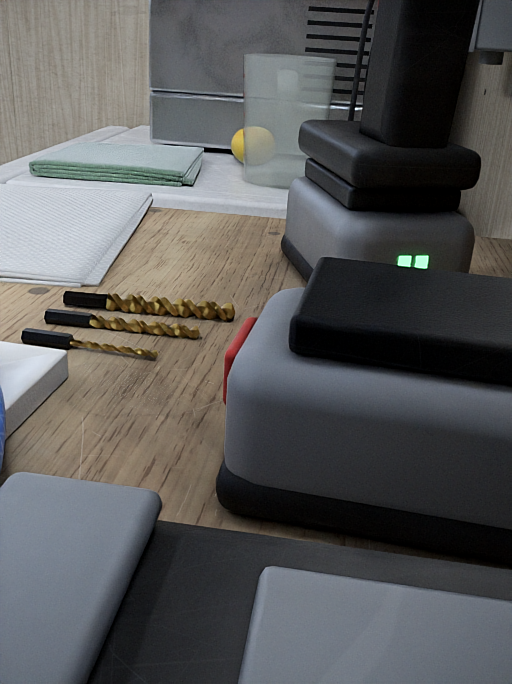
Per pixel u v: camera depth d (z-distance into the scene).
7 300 0.359
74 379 0.285
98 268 0.401
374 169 0.329
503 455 0.182
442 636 0.101
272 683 0.093
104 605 0.104
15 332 0.324
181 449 0.243
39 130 1.413
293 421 0.192
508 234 0.725
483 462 0.184
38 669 0.093
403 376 0.187
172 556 0.122
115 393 0.277
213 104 1.053
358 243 0.340
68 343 0.308
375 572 0.121
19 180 0.841
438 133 0.334
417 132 0.332
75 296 0.352
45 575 0.108
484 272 0.446
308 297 0.201
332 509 0.200
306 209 0.395
